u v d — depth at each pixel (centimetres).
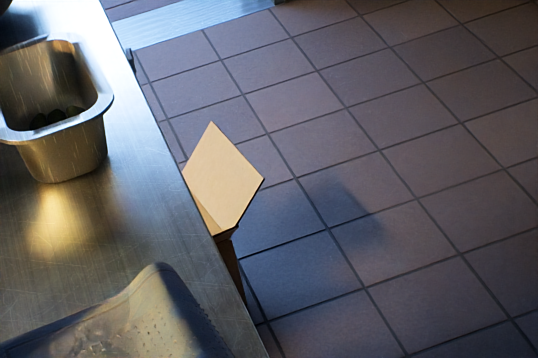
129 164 94.5
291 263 217.0
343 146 245.5
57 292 82.5
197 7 314.6
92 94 95.8
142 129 98.6
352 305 204.1
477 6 283.9
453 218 218.4
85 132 91.4
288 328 202.5
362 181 233.9
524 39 266.7
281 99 266.4
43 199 92.8
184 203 88.4
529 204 217.3
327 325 201.2
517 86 251.1
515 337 189.8
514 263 204.7
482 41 269.8
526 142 233.6
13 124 100.9
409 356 191.4
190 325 73.1
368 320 200.2
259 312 207.5
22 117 103.5
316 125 254.3
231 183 204.3
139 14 318.2
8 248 88.2
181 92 278.2
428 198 224.9
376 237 218.3
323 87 267.0
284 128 256.3
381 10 292.2
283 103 264.7
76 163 93.1
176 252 83.6
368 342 195.7
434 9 287.1
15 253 87.4
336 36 285.7
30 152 91.3
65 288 82.7
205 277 80.6
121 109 102.2
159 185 91.1
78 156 92.7
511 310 195.2
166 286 76.4
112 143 97.7
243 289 207.6
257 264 218.8
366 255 214.6
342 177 236.4
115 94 104.6
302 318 203.9
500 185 223.8
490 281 202.1
